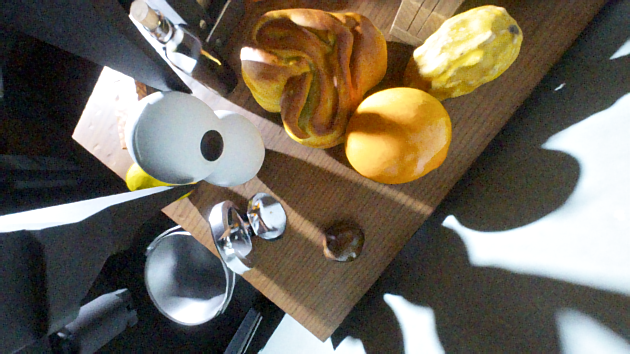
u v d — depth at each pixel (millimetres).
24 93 1192
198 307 509
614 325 71
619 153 102
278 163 213
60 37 75
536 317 91
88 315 217
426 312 143
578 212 102
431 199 187
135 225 74
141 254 1032
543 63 167
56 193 1124
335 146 202
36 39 1416
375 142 124
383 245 197
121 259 1058
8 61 1374
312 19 158
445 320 127
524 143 162
